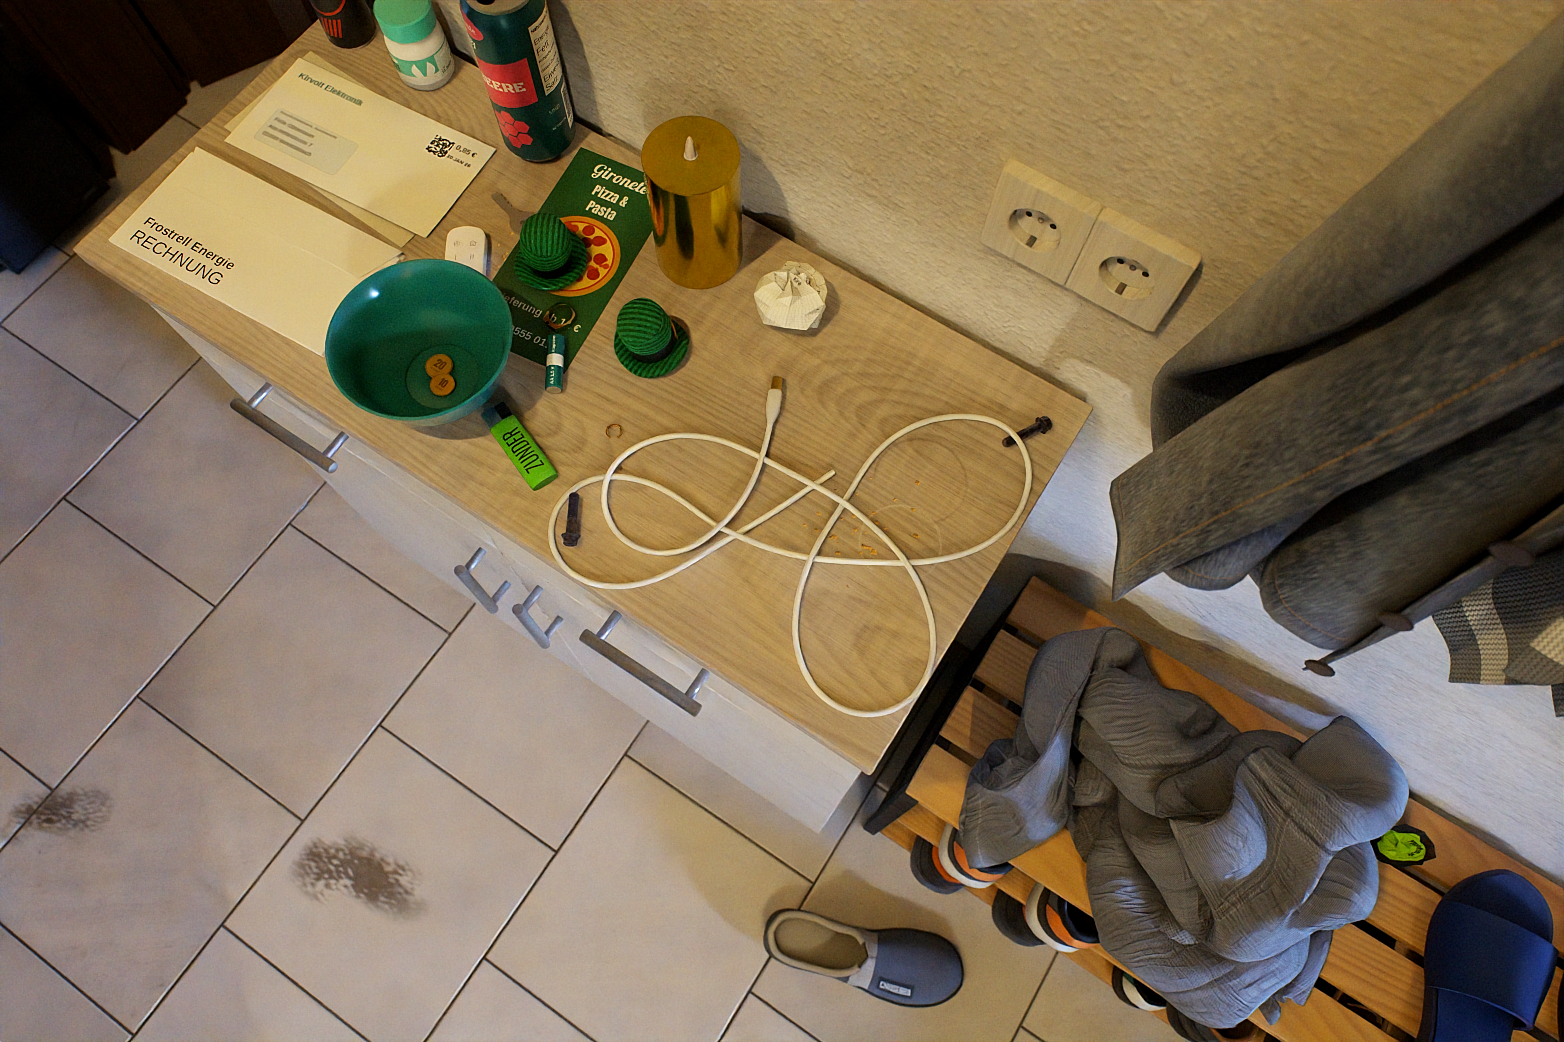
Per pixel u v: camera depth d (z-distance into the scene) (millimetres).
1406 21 483
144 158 1990
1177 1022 1182
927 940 1467
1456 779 1041
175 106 2018
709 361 866
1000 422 834
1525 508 468
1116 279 732
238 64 2042
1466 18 468
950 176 745
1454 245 376
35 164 1761
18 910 1511
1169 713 1018
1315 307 452
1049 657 1069
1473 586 530
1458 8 466
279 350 866
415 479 935
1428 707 960
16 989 1474
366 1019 1464
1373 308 427
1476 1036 1000
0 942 1495
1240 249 648
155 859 1537
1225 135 588
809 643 781
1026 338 850
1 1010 1464
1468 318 399
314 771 1584
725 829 1559
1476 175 363
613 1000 1475
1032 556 1181
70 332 1853
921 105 704
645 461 833
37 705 1617
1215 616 1050
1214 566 590
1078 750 1092
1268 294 506
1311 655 1004
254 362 862
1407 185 404
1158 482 656
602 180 930
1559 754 901
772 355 869
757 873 1537
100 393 1812
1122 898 1016
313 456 937
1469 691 901
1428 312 419
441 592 1687
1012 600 1320
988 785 1065
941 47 653
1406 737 1029
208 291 880
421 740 1602
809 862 1543
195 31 1943
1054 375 870
